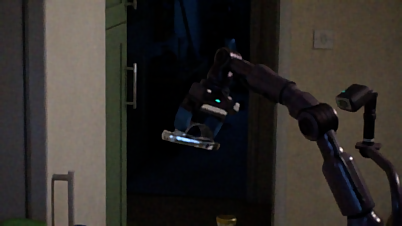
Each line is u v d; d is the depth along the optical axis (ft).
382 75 15.717
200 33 35.561
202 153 26.183
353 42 15.704
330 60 15.810
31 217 9.561
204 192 22.636
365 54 15.705
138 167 24.714
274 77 8.005
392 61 15.655
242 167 24.834
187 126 8.347
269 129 21.530
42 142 9.403
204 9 36.102
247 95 34.241
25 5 9.246
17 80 9.340
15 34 9.268
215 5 31.631
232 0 33.580
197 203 21.797
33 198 9.513
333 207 16.200
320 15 15.718
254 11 21.135
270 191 21.710
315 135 7.698
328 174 7.731
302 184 16.220
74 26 10.019
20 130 9.418
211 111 8.401
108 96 12.511
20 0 9.208
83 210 10.606
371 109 9.133
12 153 9.470
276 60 16.096
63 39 9.701
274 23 21.130
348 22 15.665
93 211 10.974
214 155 25.989
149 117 25.682
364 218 7.653
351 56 15.746
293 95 7.847
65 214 10.012
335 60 15.797
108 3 12.320
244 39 36.967
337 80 15.845
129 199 22.030
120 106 13.070
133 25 23.530
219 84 8.352
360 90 8.975
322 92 15.916
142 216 20.843
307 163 16.148
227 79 8.366
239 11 33.559
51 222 9.601
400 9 15.502
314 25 15.759
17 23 9.247
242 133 28.533
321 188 16.180
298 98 7.797
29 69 9.312
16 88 9.355
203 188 22.954
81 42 10.269
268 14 21.119
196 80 27.307
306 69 15.896
